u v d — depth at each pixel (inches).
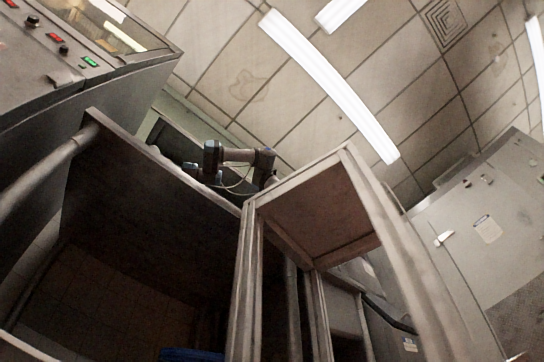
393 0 69.25
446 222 83.05
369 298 38.35
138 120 51.42
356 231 25.14
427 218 93.34
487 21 65.88
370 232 25.29
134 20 37.88
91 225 28.34
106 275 33.44
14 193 10.56
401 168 117.43
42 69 14.56
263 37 82.02
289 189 19.84
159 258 32.00
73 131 22.95
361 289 37.73
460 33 72.23
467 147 107.20
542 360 28.45
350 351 34.03
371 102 96.71
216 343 37.37
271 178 34.71
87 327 25.79
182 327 37.49
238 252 17.94
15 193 10.64
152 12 73.82
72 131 22.69
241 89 95.14
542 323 34.04
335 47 83.41
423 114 98.15
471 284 61.19
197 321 38.67
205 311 40.54
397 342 29.42
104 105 27.41
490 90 85.81
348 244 26.27
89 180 23.51
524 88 80.84
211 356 18.14
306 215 23.62
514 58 72.83
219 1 73.11
